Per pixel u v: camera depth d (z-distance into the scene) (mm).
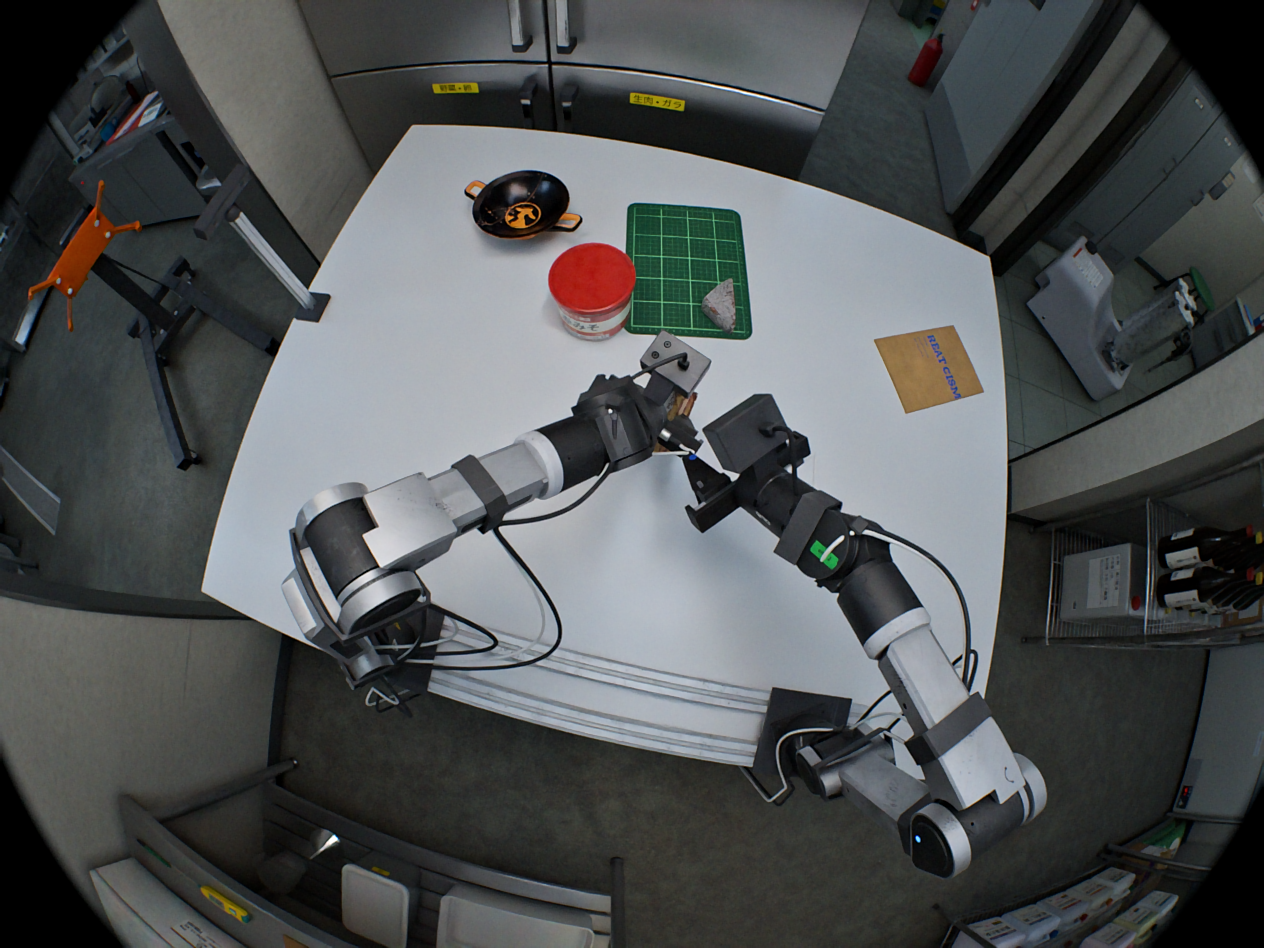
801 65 742
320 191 1053
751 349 824
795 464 419
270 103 724
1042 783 240
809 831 1311
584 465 420
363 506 328
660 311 829
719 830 1308
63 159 1120
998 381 846
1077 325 1602
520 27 711
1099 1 464
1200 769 1116
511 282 834
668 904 1237
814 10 608
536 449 396
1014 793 244
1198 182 907
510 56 822
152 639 745
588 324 752
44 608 411
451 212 869
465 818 1278
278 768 1158
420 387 781
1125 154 1150
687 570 735
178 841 532
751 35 701
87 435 1466
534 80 887
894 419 810
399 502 328
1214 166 720
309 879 1028
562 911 1059
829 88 776
